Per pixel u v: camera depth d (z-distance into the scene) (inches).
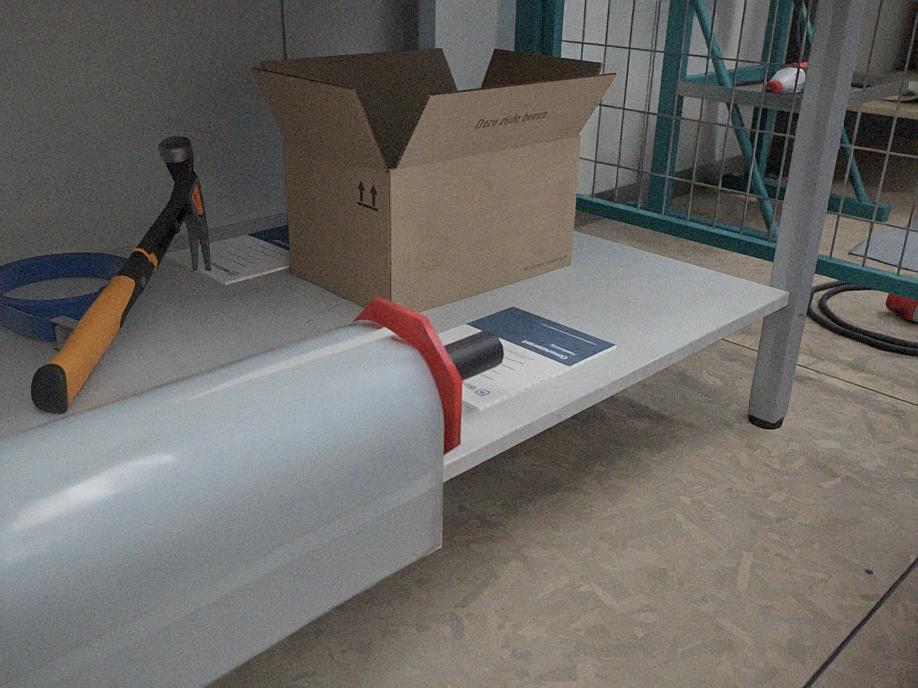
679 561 37.01
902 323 61.43
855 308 63.83
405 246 38.77
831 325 59.82
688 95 75.32
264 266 45.50
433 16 58.35
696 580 35.92
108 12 46.28
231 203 54.86
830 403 50.28
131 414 21.66
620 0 75.37
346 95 35.31
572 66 45.42
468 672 31.11
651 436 46.44
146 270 37.26
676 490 41.86
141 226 51.16
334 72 44.92
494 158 40.79
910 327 60.80
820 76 40.37
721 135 93.90
